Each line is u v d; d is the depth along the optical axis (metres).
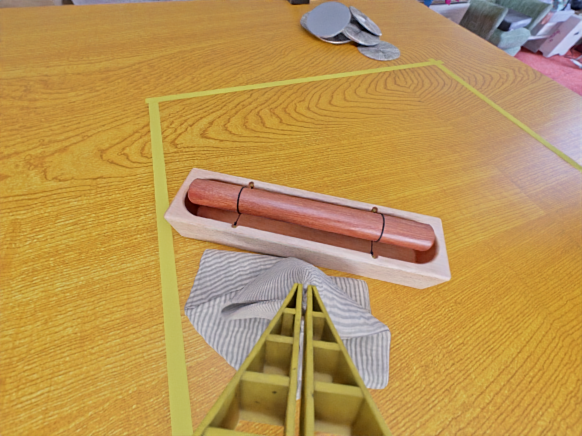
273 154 0.302
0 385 0.161
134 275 0.207
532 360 0.192
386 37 0.535
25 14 0.474
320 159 0.303
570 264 0.243
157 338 0.182
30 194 0.245
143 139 0.301
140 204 0.248
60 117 0.313
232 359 0.165
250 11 0.565
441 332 0.199
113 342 0.179
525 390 0.180
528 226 0.267
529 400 0.177
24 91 0.338
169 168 0.278
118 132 0.305
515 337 0.201
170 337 0.183
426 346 0.192
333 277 0.211
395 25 0.580
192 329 0.187
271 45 0.473
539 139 0.360
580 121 0.396
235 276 0.199
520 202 0.286
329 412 0.063
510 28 1.849
